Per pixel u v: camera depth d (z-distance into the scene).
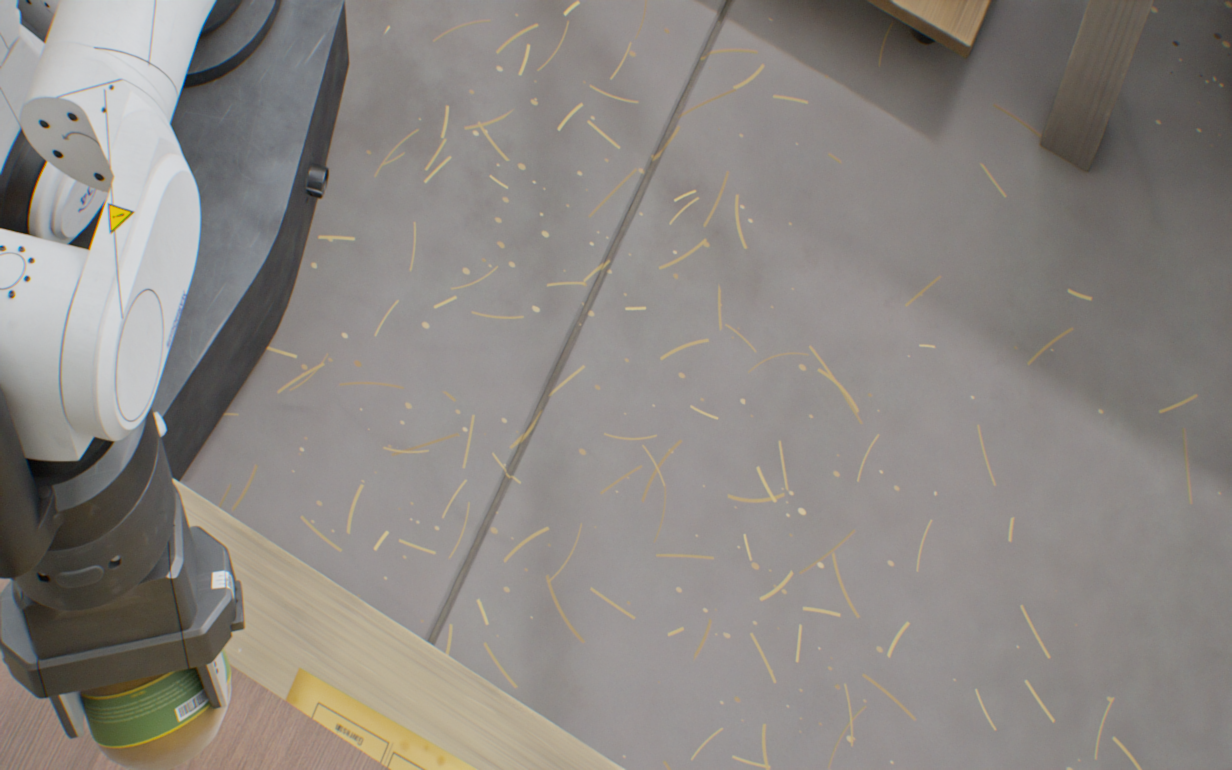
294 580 1.465
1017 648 2.395
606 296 2.500
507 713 1.444
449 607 2.386
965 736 2.362
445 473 2.426
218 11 2.333
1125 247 2.551
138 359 1.070
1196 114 2.610
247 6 2.374
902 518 2.435
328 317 2.476
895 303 2.515
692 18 2.617
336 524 2.402
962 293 2.523
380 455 2.429
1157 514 2.451
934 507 2.441
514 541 2.405
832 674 2.376
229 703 1.435
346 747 1.430
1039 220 2.556
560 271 2.507
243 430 2.430
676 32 2.610
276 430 2.432
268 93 2.365
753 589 2.401
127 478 1.116
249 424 2.433
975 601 2.409
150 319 1.077
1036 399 2.486
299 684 1.443
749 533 2.421
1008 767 2.353
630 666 2.368
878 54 2.614
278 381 2.450
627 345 2.483
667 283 2.509
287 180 2.335
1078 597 2.416
